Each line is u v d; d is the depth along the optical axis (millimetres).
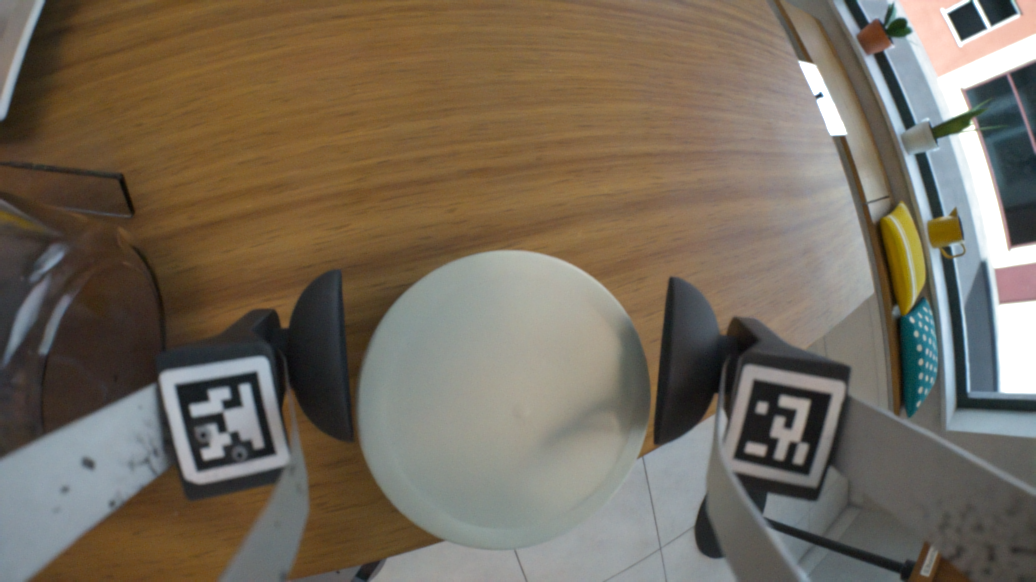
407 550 152
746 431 55
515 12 210
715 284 234
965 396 1059
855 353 1147
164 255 129
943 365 1026
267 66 155
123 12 121
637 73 237
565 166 206
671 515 1076
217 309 137
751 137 274
